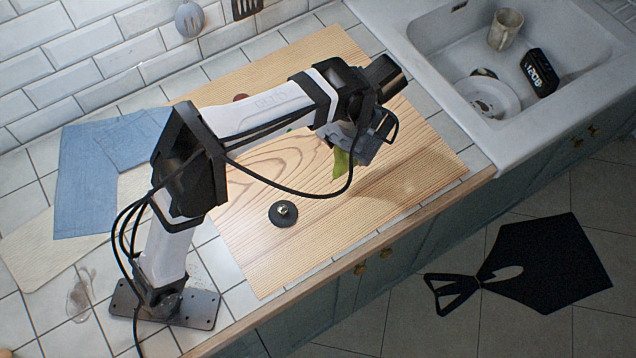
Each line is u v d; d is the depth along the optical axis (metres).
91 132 1.113
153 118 1.129
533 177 1.651
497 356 1.745
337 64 0.708
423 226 1.298
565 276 1.877
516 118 1.128
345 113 0.721
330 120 0.711
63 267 0.963
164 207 0.670
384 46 1.239
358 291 1.434
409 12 1.286
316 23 1.273
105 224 1.002
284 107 0.645
